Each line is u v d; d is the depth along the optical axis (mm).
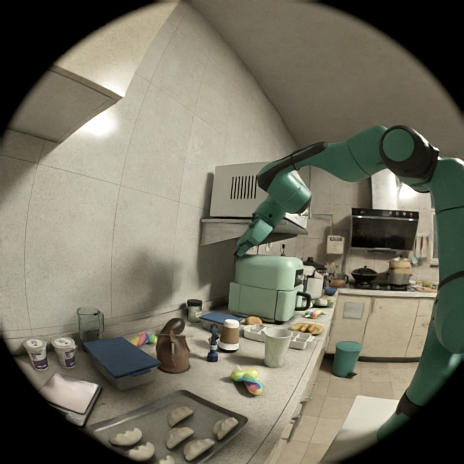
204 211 1094
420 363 276
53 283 459
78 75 206
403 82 1104
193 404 363
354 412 390
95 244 592
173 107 824
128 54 271
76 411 219
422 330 1572
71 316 502
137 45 279
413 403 233
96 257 596
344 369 1614
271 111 1892
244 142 1430
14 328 321
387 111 1589
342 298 2013
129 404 316
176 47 746
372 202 2221
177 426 281
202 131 1023
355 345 1683
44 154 404
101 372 403
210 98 1048
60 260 484
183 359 507
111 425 229
